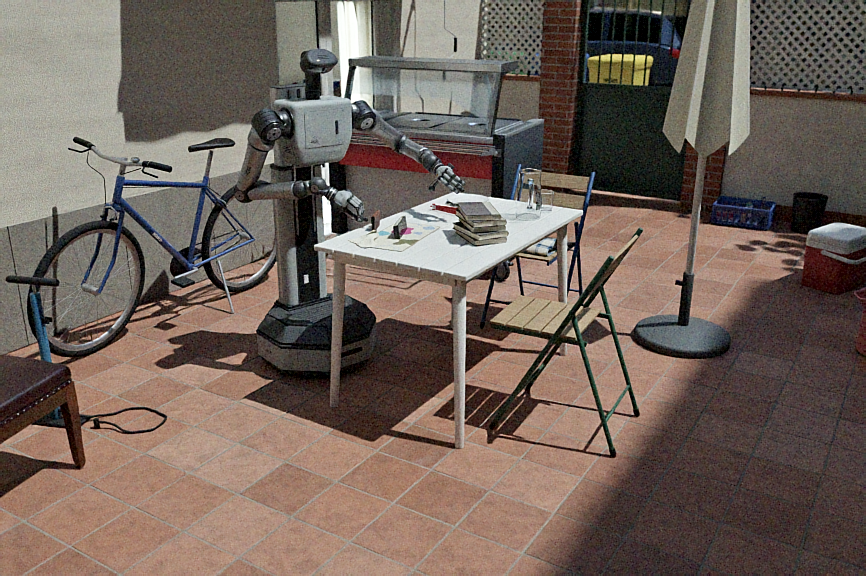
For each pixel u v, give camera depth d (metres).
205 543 2.568
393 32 6.226
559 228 3.625
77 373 3.724
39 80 3.820
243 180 3.433
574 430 3.244
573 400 3.486
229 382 3.640
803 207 5.887
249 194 3.463
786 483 2.893
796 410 3.405
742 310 4.492
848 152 5.931
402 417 3.342
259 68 5.030
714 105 3.600
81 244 4.166
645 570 2.452
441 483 2.888
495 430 3.244
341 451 3.091
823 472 2.964
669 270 5.149
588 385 3.620
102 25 4.051
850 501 2.791
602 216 6.414
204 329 4.223
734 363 3.845
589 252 5.507
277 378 3.680
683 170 6.683
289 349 3.593
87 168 4.124
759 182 6.323
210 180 4.841
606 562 2.486
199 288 4.814
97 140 4.144
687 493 2.835
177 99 4.532
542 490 2.849
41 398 2.728
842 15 5.776
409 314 4.426
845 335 4.164
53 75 3.876
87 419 3.300
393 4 6.161
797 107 6.028
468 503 2.775
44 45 3.810
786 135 6.123
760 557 2.512
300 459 3.038
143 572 2.438
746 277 5.021
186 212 4.727
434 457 3.053
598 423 3.298
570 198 4.162
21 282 3.103
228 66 4.810
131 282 4.480
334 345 3.323
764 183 6.305
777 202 6.294
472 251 3.105
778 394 3.544
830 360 3.877
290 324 3.622
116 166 4.269
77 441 2.920
